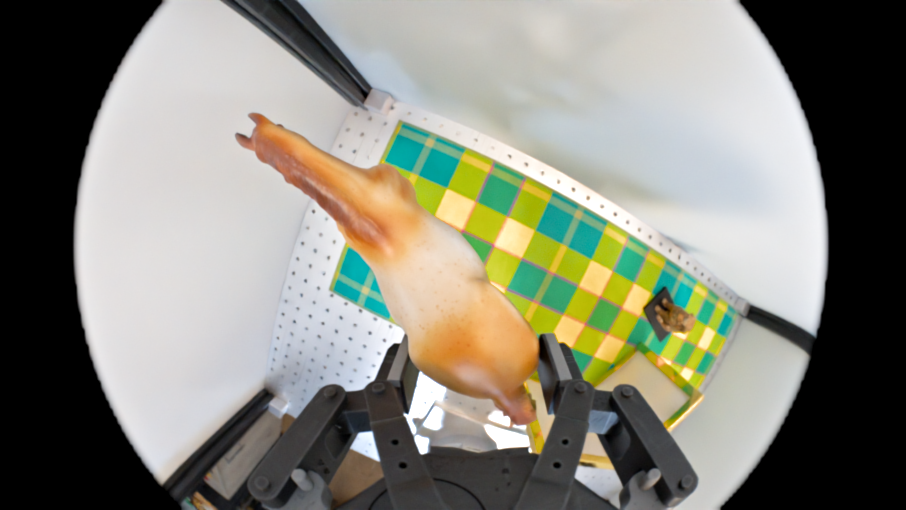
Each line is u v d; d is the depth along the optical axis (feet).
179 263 0.601
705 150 0.409
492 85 0.698
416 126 1.240
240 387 1.167
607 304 1.281
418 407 1.406
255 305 1.147
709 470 0.796
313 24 0.593
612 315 1.285
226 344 0.971
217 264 0.796
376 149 1.265
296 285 1.366
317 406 0.288
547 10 0.323
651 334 1.284
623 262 1.253
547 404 0.363
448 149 1.245
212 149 0.590
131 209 0.363
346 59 0.851
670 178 0.635
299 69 0.771
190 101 0.432
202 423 0.814
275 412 1.393
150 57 0.223
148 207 0.424
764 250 0.521
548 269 1.279
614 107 0.500
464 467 0.222
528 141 1.035
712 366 1.283
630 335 1.292
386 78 0.967
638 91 0.398
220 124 0.576
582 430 0.230
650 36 0.255
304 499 0.180
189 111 0.445
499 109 0.852
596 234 1.247
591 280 1.272
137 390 0.396
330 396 0.304
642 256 1.243
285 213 1.140
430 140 1.244
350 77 0.977
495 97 0.771
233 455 2.498
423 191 1.272
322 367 1.415
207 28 0.342
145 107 0.295
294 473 0.192
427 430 1.388
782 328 0.763
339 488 5.115
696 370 1.292
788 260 0.410
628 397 0.275
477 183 1.255
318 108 1.008
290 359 1.426
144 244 0.438
